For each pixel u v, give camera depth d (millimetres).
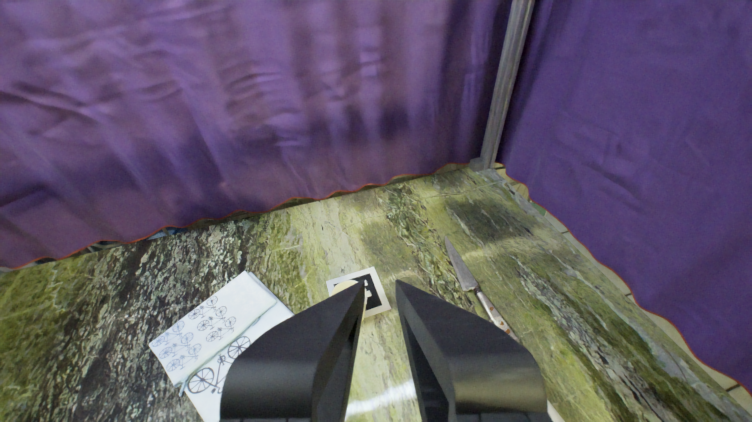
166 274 616
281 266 617
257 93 590
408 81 660
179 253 657
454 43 631
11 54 445
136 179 627
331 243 657
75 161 552
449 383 65
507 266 591
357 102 650
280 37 523
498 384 63
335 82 599
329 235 675
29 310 569
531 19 616
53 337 527
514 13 597
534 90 647
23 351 510
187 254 653
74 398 453
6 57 444
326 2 511
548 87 618
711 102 374
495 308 528
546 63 601
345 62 584
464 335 78
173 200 667
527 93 684
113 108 526
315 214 728
